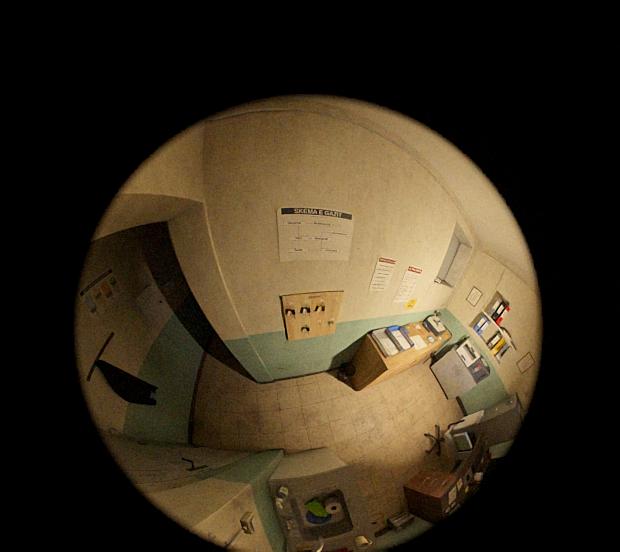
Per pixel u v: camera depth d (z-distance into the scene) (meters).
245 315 0.787
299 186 0.316
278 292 0.728
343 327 1.133
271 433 1.207
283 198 0.351
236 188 0.253
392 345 1.175
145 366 0.575
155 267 0.711
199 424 1.062
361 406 1.481
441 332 1.292
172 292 1.134
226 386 1.606
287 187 0.312
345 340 1.314
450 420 0.910
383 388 1.651
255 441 1.096
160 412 0.573
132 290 0.414
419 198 0.307
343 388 1.701
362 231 0.525
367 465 0.847
